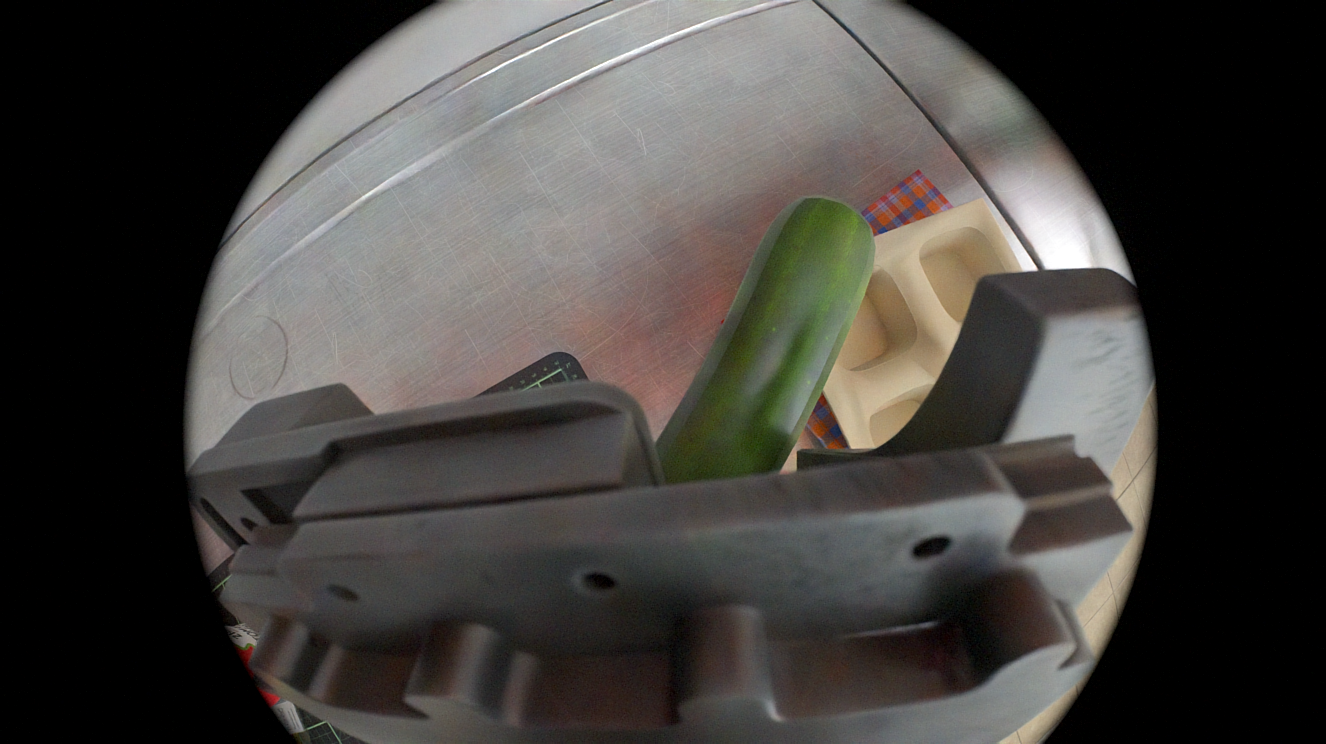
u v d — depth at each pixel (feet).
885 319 1.040
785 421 0.445
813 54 1.165
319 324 1.069
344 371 1.056
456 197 1.107
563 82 1.129
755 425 0.439
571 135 1.127
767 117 1.137
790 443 0.465
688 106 1.139
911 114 1.146
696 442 0.451
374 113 0.952
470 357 1.061
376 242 1.093
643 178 1.113
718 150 1.124
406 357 1.061
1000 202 1.126
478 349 1.064
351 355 1.061
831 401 0.934
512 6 0.889
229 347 1.063
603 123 1.131
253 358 1.059
